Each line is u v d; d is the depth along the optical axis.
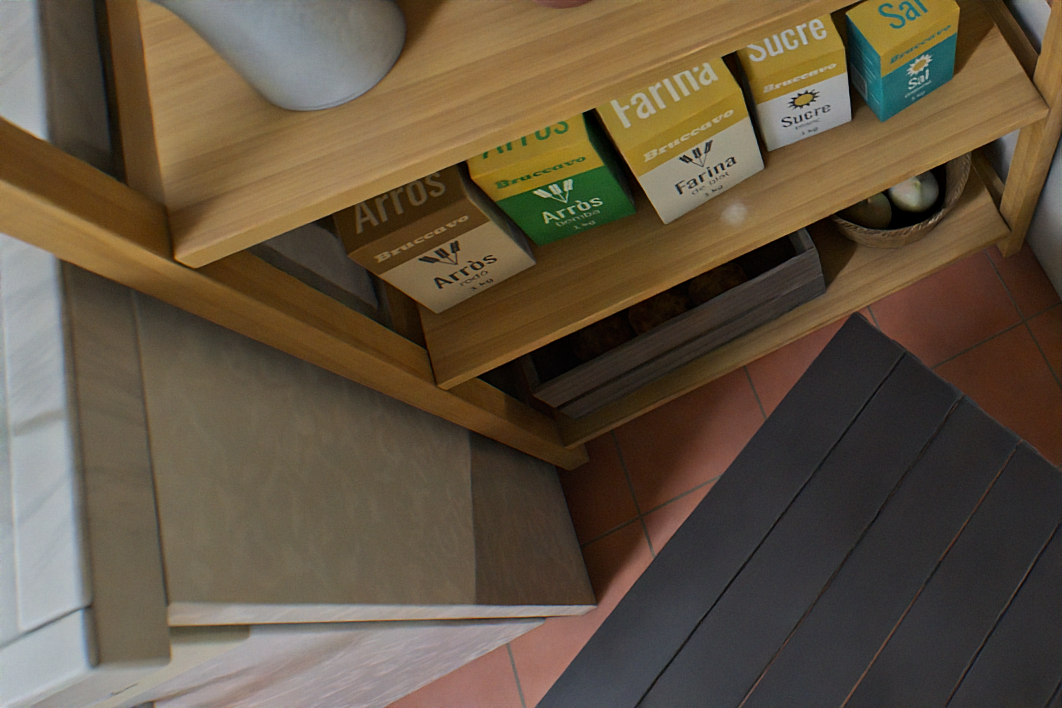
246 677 0.689
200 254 0.559
